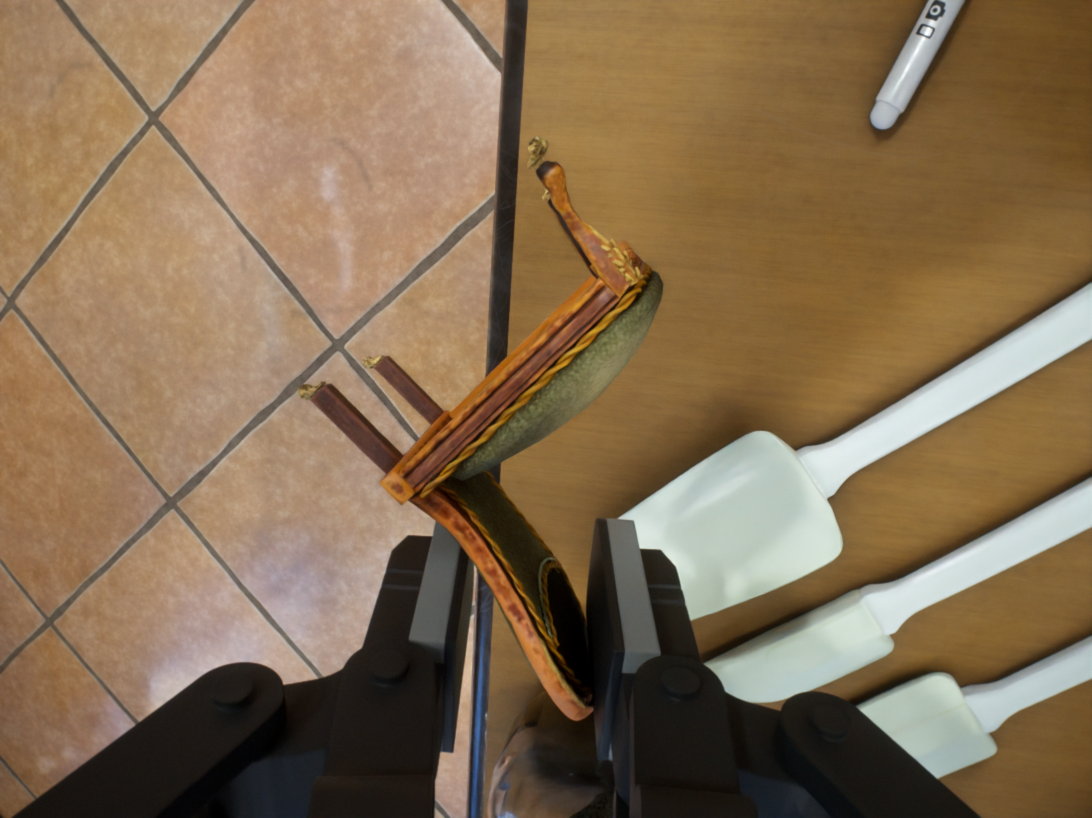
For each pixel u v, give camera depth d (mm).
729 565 293
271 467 1200
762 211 273
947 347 270
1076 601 280
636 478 307
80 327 1221
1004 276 260
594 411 304
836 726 89
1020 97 246
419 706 90
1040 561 279
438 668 103
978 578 277
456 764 1260
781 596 305
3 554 1387
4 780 1563
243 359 1165
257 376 1166
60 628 1398
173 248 1147
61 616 1390
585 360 101
